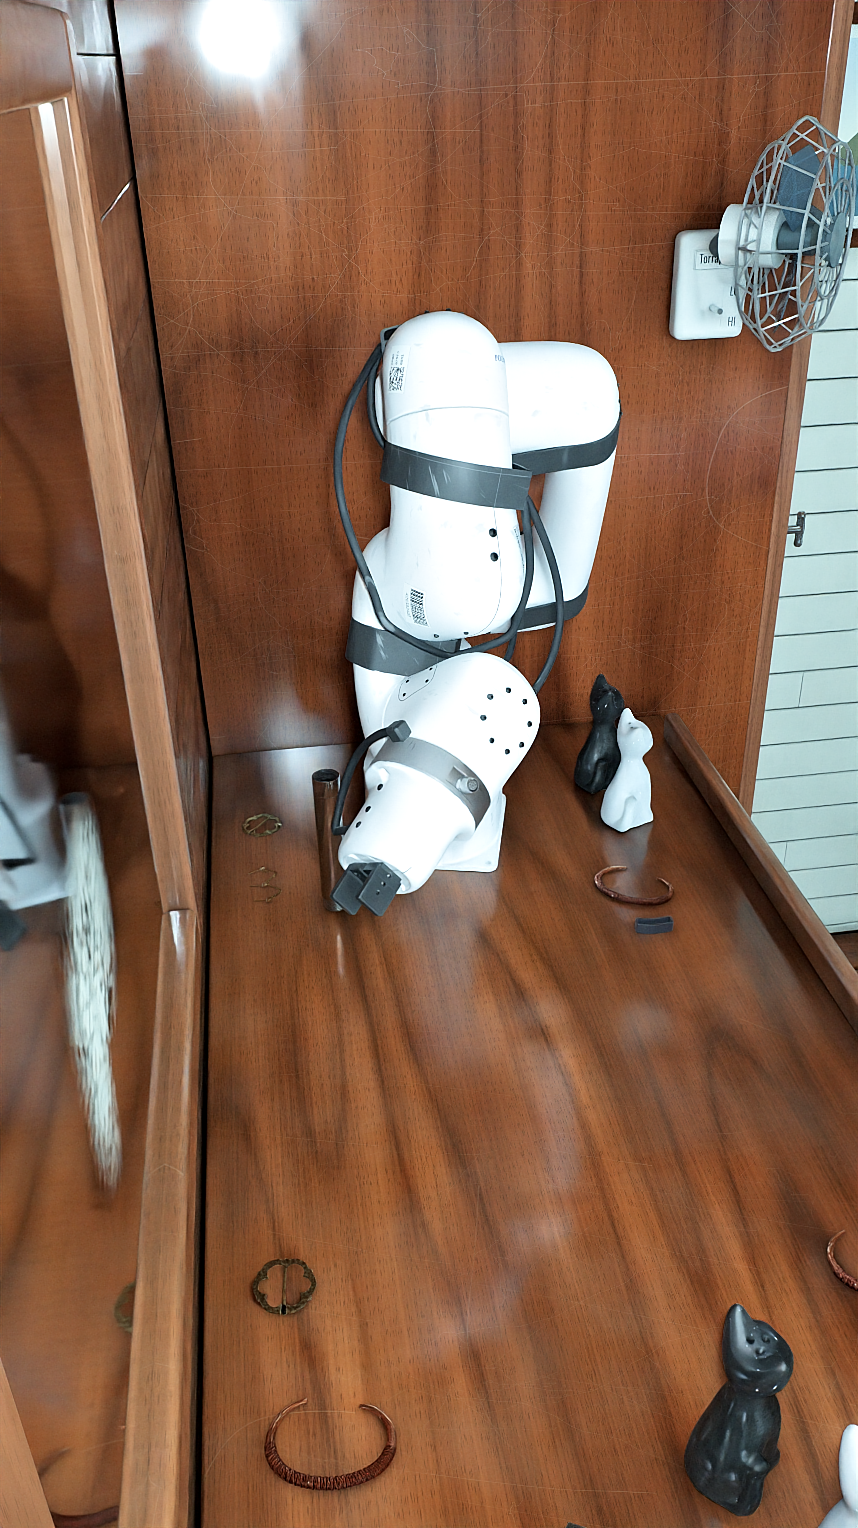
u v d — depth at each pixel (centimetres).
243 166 103.7
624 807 114.6
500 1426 66.3
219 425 114.1
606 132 106.4
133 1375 42.5
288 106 102.0
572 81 104.0
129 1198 45.1
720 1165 81.3
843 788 224.3
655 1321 71.5
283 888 109.5
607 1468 64.2
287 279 108.6
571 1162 81.8
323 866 104.0
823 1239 76.1
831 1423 65.9
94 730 47.3
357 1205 79.2
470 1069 89.5
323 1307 72.8
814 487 194.2
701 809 119.0
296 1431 66.3
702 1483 62.0
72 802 41.1
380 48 100.9
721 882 108.6
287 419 114.7
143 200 104.0
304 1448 65.5
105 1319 38.4
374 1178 81.1
